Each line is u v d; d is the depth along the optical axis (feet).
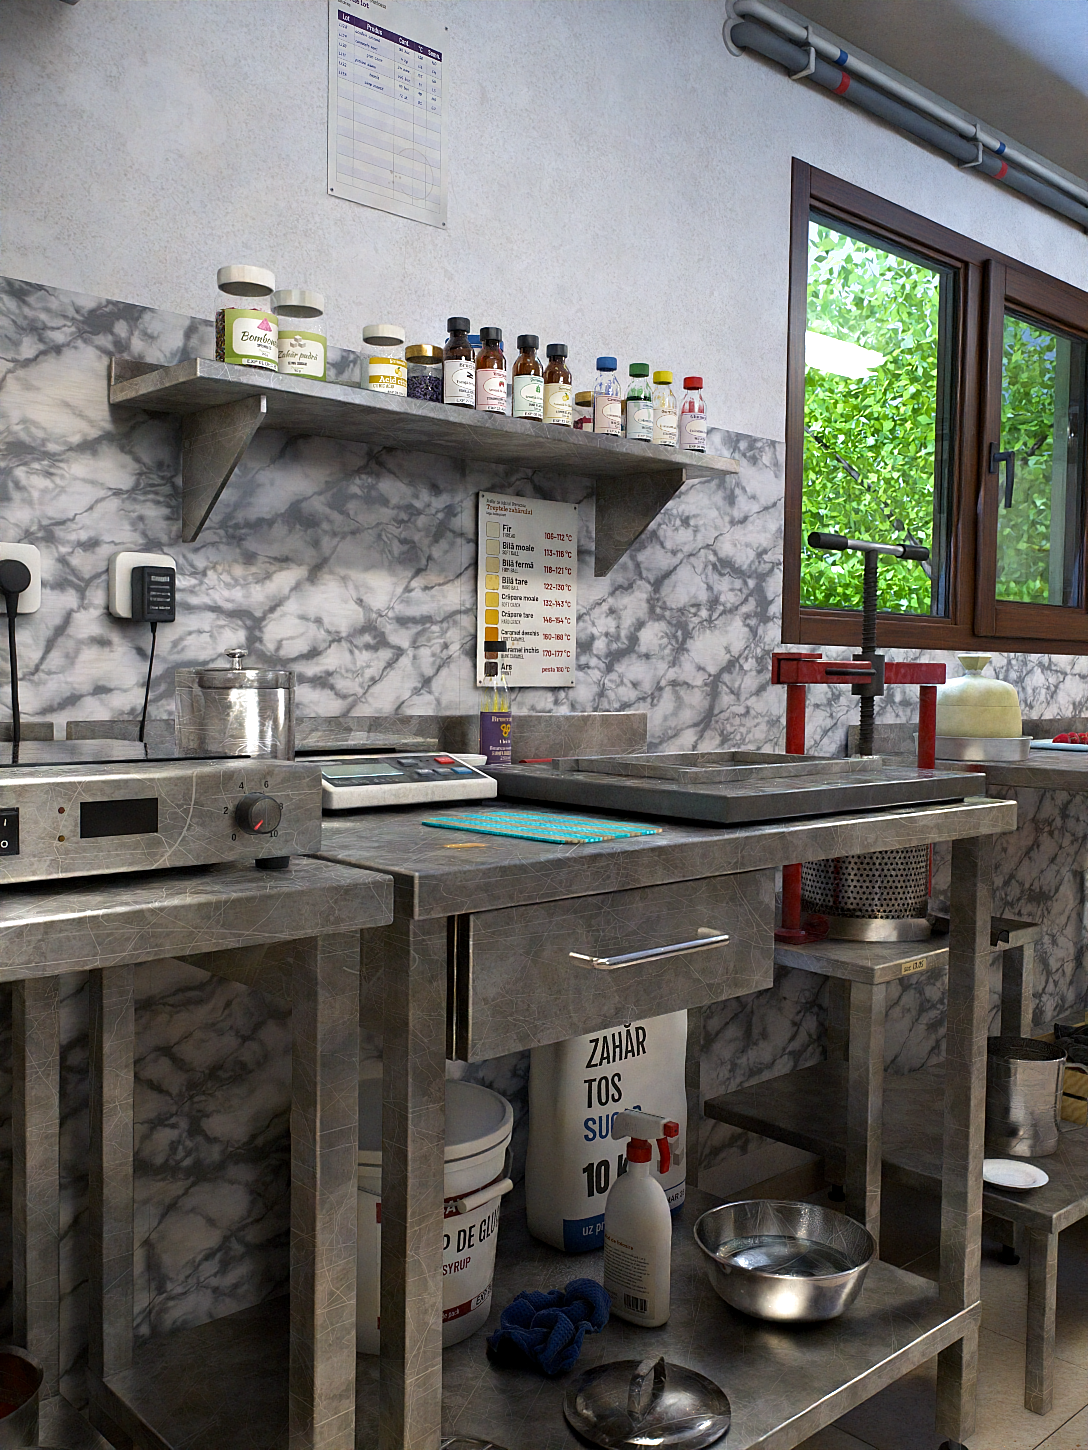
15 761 3.300
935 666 7.921
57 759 3.389
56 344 5.076
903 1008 9.459
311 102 5.812
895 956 6.764
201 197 5.471
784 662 7.041
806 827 4.637
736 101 7.789
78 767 3.266
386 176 6.089
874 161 8.784
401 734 6.119
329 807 4.660
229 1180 5.747
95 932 2.859
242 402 5.056
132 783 3.129
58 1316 4.927
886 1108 7.554
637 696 7.405
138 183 5.281
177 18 5.366
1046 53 8.571
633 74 7.187
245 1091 5.783
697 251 7.606
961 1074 5.709
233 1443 4.652
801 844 4.617
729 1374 5.159
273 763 3.496
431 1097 3.626
